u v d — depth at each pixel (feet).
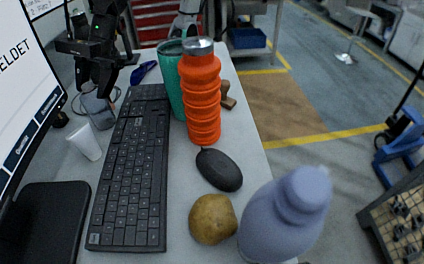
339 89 6.497
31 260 0.694
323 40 10.001
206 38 0.972
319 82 6.850
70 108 1.741
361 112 5.539
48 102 1.047
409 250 2.096
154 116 1.528
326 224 3.228
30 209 0.915
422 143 3.605
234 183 1.049
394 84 6.707
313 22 12.508
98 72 1.949
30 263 0.681
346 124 5.194
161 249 0.820
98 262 0.788
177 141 1.410
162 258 0.829
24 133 0.827
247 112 1.615
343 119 5.355
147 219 0.925
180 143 1.395
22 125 0.818
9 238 0.687
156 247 0.826
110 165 1.155
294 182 0.384
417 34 6.706
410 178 2.079
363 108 5.677
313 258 2.793
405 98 3.614
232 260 0.818
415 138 3.575
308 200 0.351
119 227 0.872
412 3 7.820
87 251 0.824
